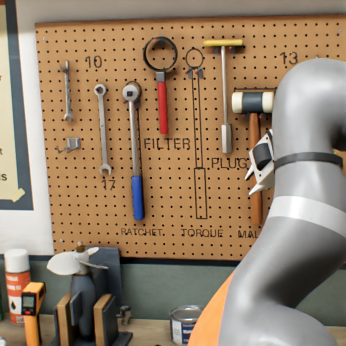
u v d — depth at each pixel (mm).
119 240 2473
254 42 2262
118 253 2466
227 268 2453
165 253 2455
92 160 2431
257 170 1999
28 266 2498
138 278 2515
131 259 2505
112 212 2457
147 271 2504
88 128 2411
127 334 2404
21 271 2479
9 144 2495
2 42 2425
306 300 2428
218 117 2330
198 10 2294
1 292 2548
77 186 2459
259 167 1977
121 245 2476
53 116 2423
